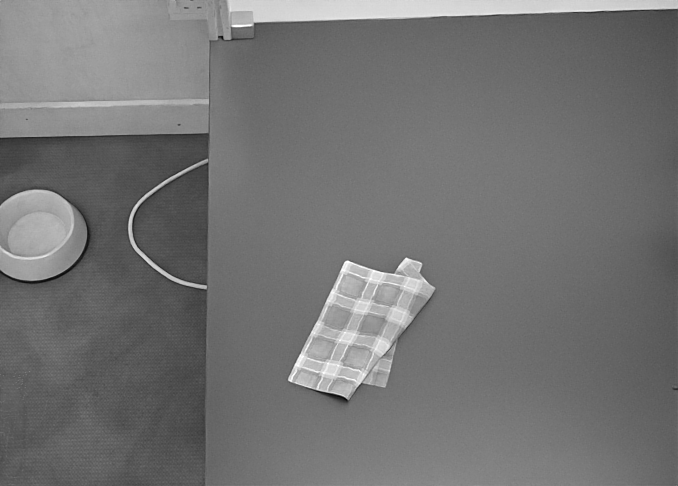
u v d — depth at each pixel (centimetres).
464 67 179.9
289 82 178.8
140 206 258.5
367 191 169.9
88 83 255.2
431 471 150.7
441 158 172.4
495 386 155.9
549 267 164.0
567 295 162.0
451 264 164.3
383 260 164.7
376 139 174.0
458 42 182.1
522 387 155.9
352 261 164.6
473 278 163.3
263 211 168.4
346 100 177.2
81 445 233.4
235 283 163.2
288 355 158.2
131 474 230.6
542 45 181.7
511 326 159.9
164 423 235.4
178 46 246.6
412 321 160.4
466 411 154.4
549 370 156.9
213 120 175.7
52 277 249.7
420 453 151.8
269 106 176.8
